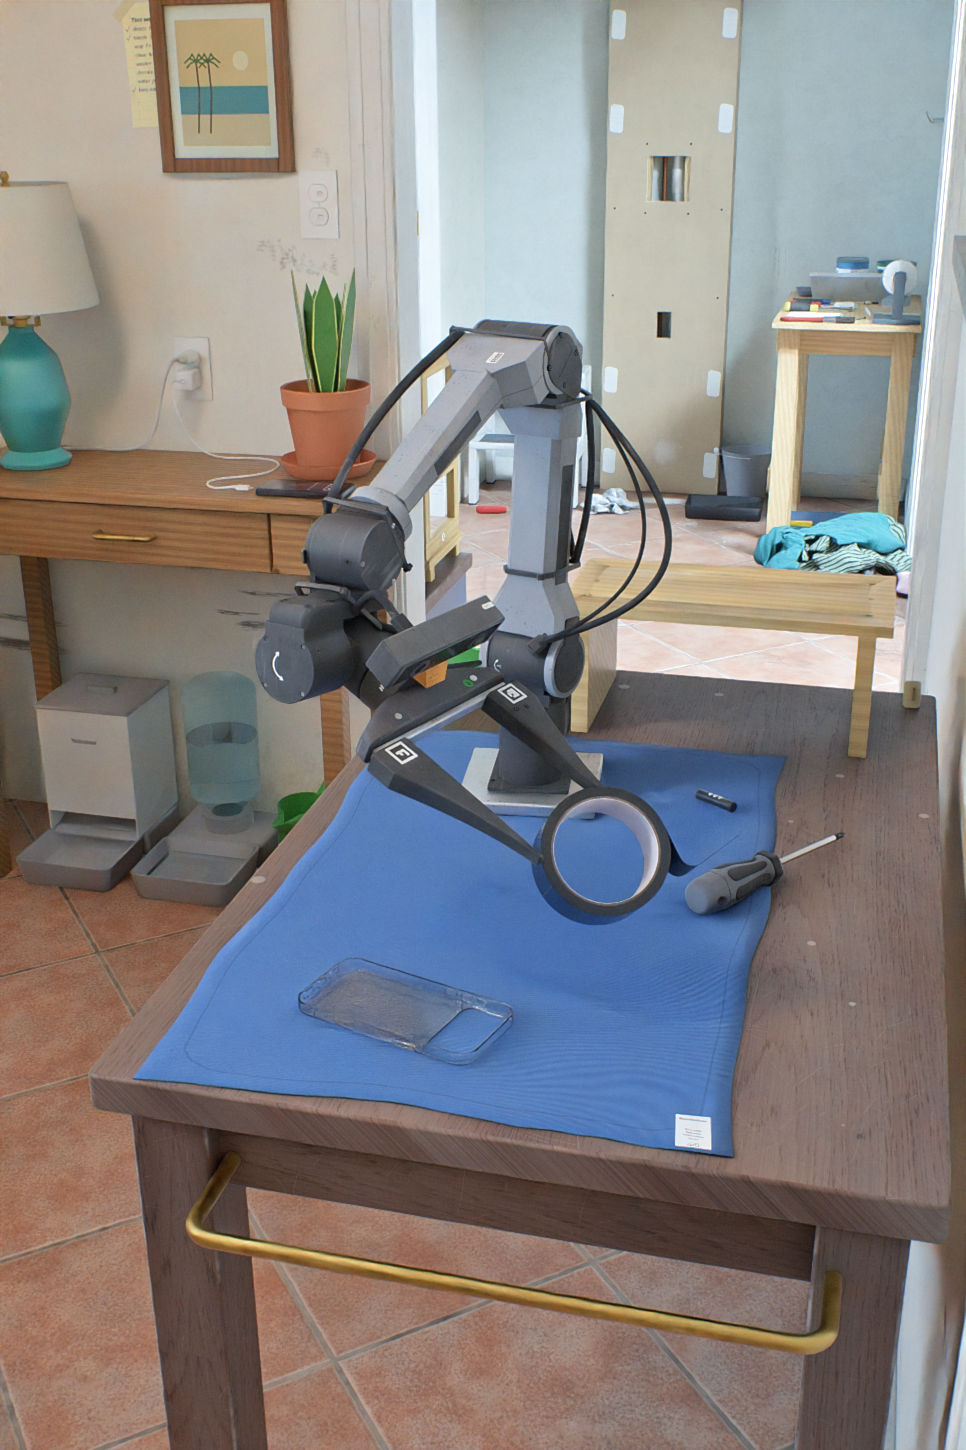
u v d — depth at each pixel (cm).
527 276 572.0
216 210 272.8
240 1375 120.9
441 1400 177.6
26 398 268.7
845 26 514.6
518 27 540.8
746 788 151.5
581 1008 115.4
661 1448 171.0
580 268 566.1
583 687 163.4
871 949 123.0
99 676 309.8
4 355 268.2
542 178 557.7
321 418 261.3
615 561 174.9
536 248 567.4
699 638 425.8
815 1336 95.3
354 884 133.5
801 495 575.0
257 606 299.7
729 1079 106.8
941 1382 116.4
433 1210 109.8
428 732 117.8
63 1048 244.4
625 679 180.1
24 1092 233.6
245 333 279.9
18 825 319.6
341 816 146.3
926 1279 140.9
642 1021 113.6
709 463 570.1
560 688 144.0
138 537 259.3
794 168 535.0
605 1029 112.6
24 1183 213.9
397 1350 184.9
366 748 113.3
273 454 287.2
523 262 570.5
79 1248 201.7
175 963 268.3
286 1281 195.9
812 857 137.9
